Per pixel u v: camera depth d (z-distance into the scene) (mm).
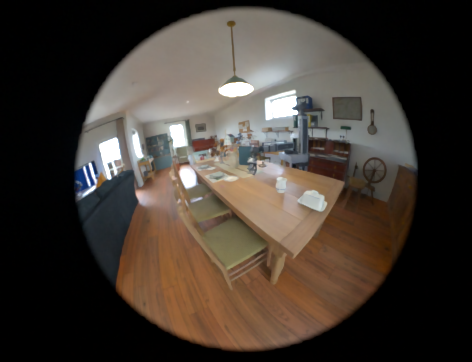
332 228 1221
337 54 920
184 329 325
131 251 919
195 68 1616
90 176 1582
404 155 843
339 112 1780
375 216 1123
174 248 1127
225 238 820
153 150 5136
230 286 684
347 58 901
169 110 3920
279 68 1887
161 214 1779
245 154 1533
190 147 6564
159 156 5296
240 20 591
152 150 5079
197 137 6650
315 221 500
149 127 4718
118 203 1181
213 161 2053
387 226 850
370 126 1316
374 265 532
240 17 538
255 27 726
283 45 1084
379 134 1219
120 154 2518
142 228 1376
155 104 2791
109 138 2088
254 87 3100
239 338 320
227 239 808
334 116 1910
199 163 2018
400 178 812
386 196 1295
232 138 5457
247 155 1530
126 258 793
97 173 1930
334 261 800
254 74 2227
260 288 726
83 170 1351
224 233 868
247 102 4070
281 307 537
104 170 2184
